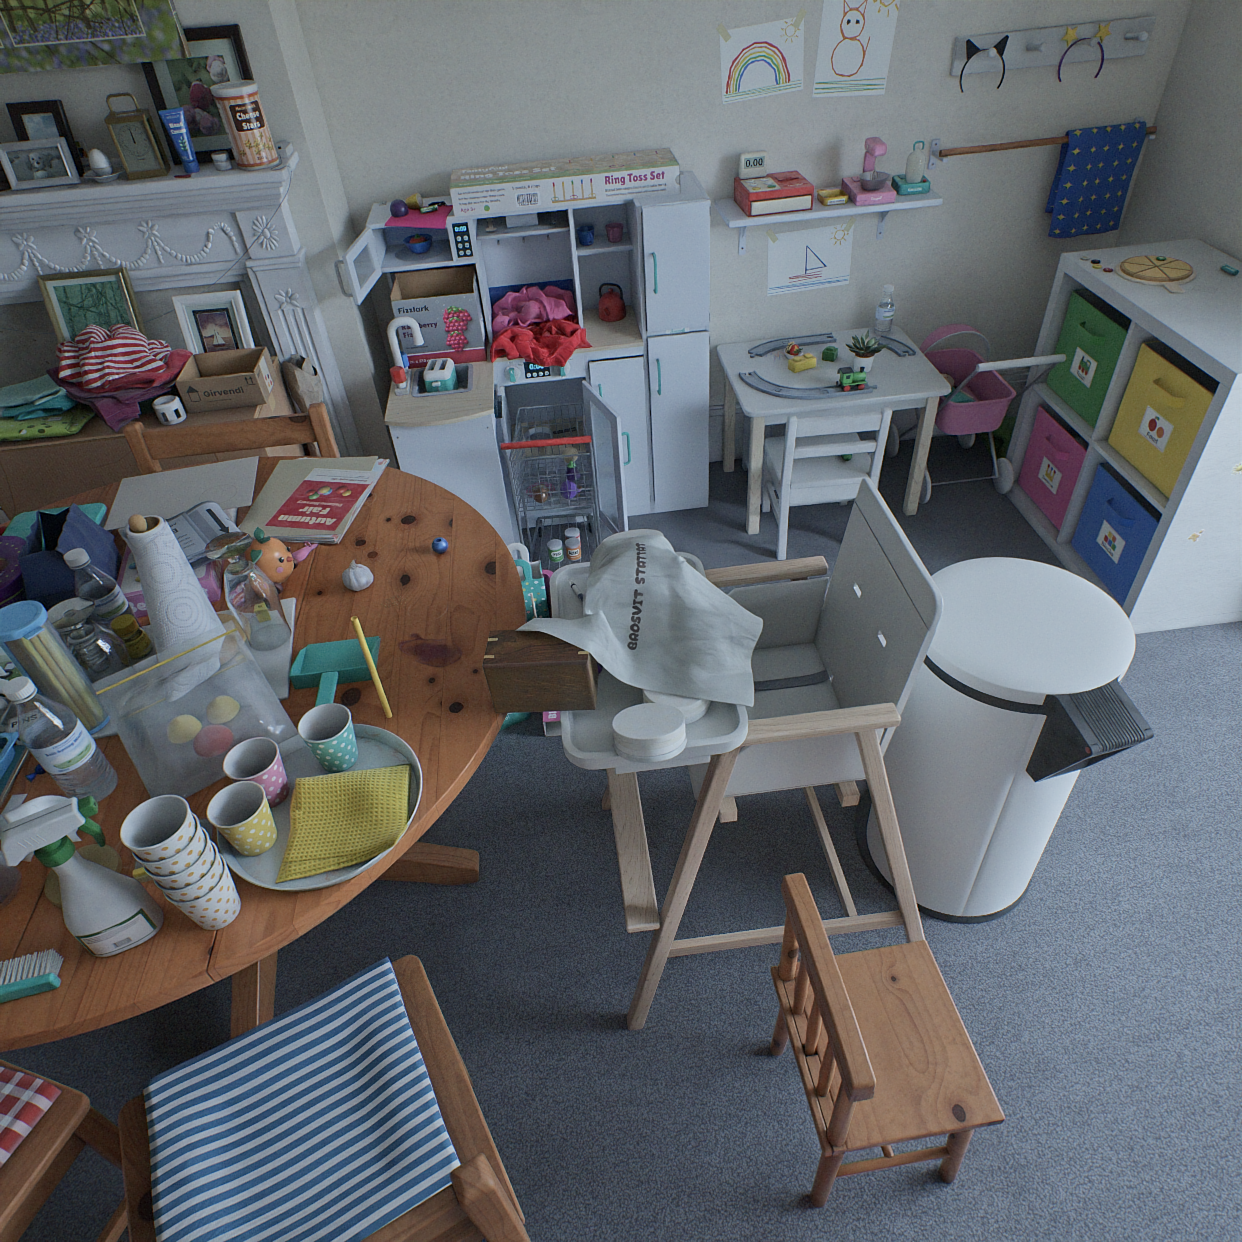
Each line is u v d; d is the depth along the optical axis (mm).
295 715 1306
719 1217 1437
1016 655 1387
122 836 928
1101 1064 1574
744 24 2321
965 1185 1449
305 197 2209
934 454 3126
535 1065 1636
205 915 1016
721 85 2408
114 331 2132
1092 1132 1495
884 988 1400
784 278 2783
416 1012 1269
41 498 2149
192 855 957
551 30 2282
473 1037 1682
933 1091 1283
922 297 2878
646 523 2925
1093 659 1372
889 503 2918
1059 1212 1414
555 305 2569
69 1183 1542
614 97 2398
